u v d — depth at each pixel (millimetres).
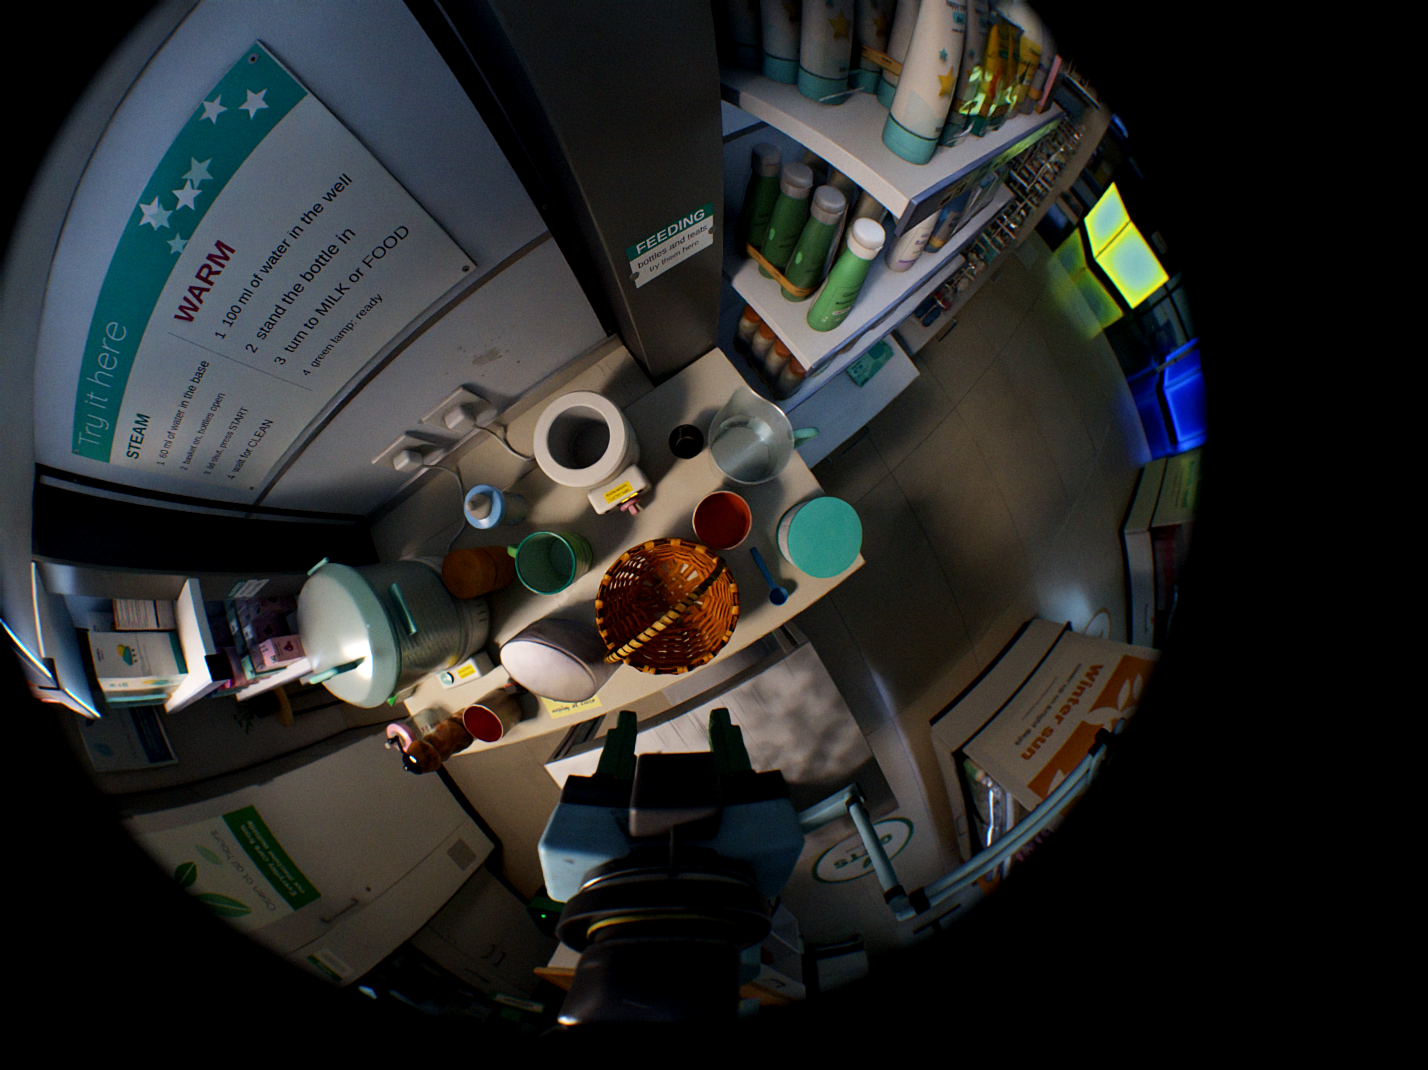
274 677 555
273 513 471
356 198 214
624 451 473
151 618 252
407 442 539
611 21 115
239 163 128
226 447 311
